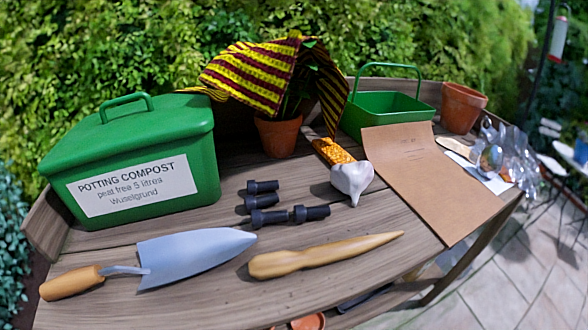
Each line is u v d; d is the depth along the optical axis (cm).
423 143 44.5
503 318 70.8
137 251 24.4
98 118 28.8
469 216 28.3
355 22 142.2
